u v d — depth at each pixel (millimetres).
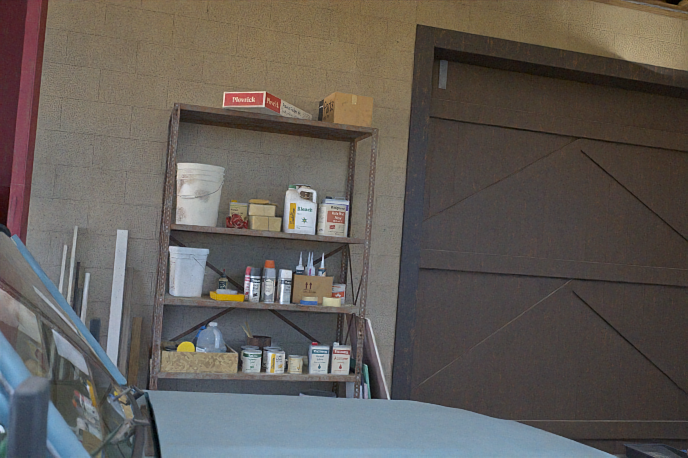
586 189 5701
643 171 5860
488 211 5448
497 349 5445
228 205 4572
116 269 4323
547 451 1817
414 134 4936
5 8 3202
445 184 5350
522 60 5191
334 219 4309
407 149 4934
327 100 4492
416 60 4952
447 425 2087
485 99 5461
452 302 5346
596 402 5685
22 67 3038
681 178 5967
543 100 5606
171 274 4271
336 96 4352
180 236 4481
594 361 5688
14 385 1068
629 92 5837
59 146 4290
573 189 5666
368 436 1827
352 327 4624
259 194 4631
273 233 4167
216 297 4087
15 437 848
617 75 5422
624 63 5443
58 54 4300
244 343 4582
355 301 4519
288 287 4226
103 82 4370
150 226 4431
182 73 4507
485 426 2115
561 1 5310
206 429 1755
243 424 1859
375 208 4858
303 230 4281
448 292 5338
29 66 3046
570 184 5660
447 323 5331
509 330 5452
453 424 2113
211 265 4513
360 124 4402
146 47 4447
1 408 1056
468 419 2232
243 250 4594
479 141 5439
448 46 5024
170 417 1876
